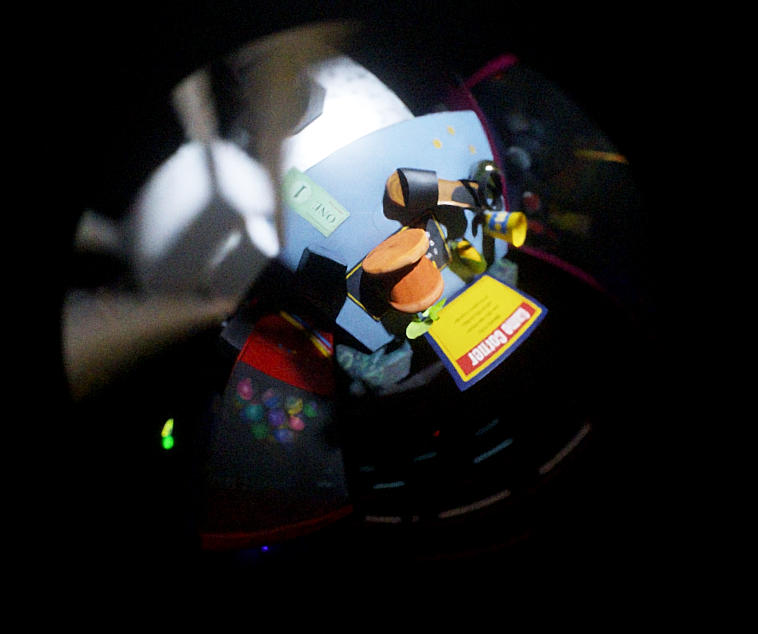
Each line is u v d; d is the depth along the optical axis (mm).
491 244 285
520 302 219
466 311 325
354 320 369
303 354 336
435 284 209
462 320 321
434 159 132
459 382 246
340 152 115
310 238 215
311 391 284
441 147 109
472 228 248
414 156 130
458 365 268
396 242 202
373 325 396
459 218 230
